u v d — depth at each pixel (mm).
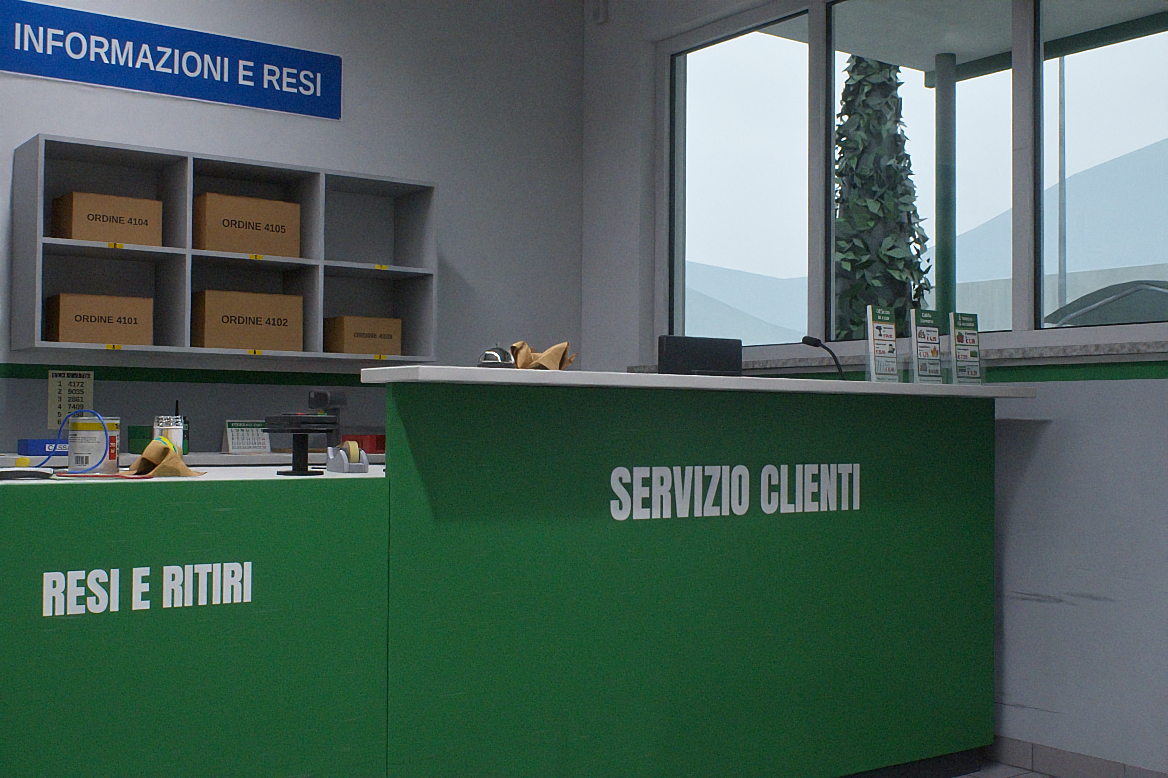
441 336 5489
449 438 2930
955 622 3897
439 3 5504
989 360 4155
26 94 4563
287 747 2703
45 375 4588
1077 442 3900
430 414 2903
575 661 3115
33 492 2427
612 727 3175
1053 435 3966
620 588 3194
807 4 4932
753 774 3432
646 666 3236
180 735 2577
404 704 2857
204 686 2605
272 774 2683
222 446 4889
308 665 2732
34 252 4290
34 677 2423
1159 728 3674
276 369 5074
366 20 5311
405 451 2867
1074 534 3902
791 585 3518
